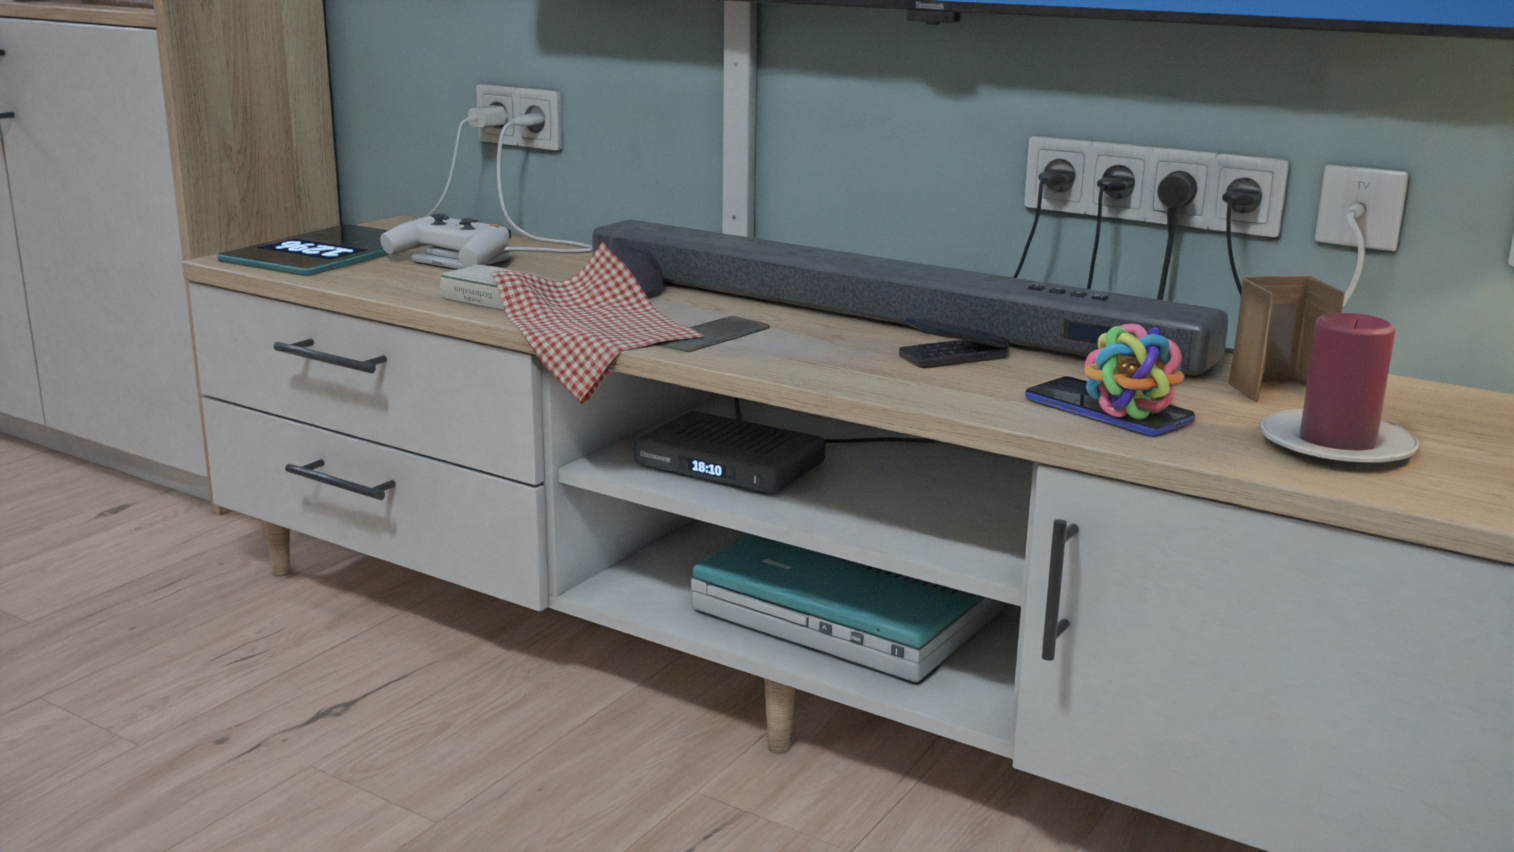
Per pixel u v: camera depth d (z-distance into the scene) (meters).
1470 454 1.280
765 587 1.626
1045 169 1.704
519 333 1.618
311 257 1.903
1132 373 1.316
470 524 1.754
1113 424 1.335
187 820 1.510
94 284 2.294
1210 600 1.267
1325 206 1.544
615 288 1.720
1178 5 1.484
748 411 1.893
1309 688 1.239
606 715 1.724
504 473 1.699
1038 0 1.561
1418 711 1.194
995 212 1.761
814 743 1.672
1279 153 1.565
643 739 1.674
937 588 1.629
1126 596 1.309
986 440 1.337
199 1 2.073
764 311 1.712
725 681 1.805
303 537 2.202
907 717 1.500
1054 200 1.707
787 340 1.592
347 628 1.923
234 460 1.976
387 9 2.208
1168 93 1.611
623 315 1.675
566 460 1.700
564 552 1.730
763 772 1.613
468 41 2.138
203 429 2.237
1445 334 1.524
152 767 1.603
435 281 1.827
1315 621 1.221
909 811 1.547
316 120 2.290
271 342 1.865
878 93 1.802
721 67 1.915
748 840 1.494
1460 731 1.180
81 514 2.272
